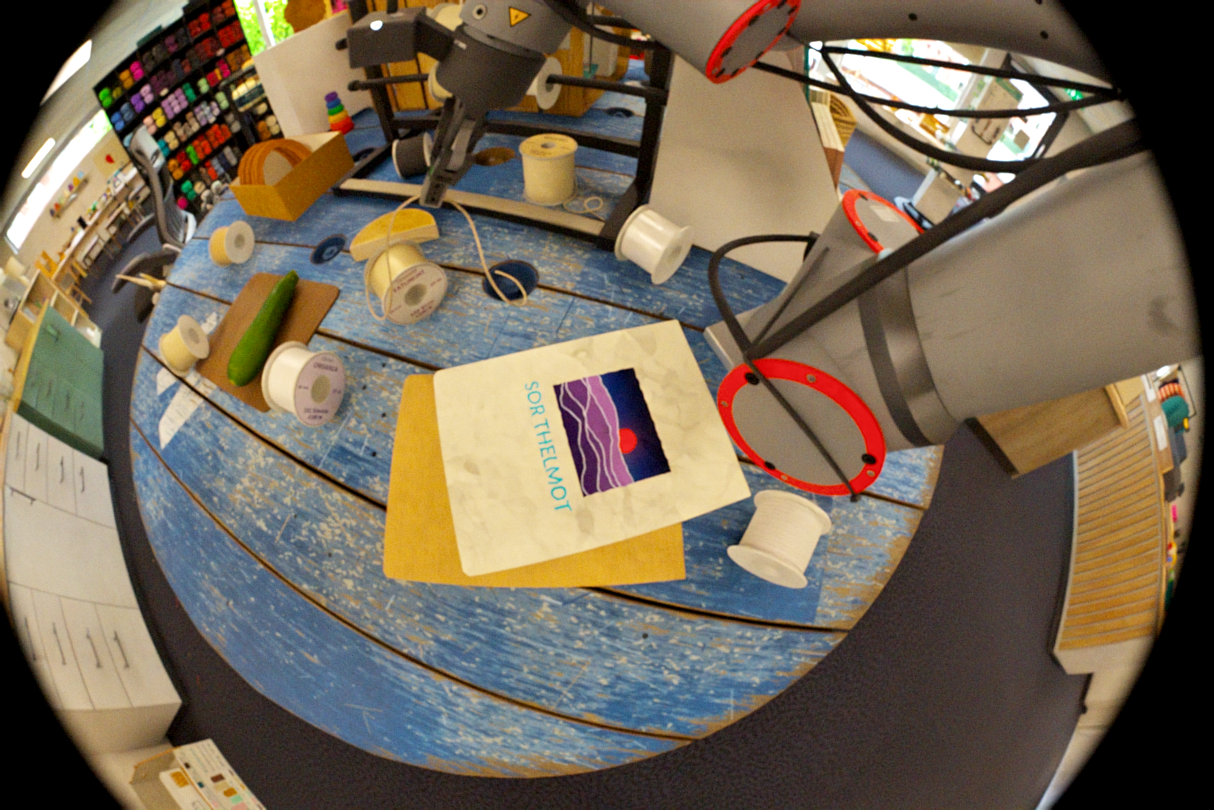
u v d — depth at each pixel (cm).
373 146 65.6
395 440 36.9
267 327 38.8
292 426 36.9
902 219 23.3
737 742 76.2
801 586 27.1
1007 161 6.3
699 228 48.2
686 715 26.2
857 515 34.9
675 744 24.9
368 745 22.5
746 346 18.6
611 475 36.3
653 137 46.2
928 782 50.4
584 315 44.5
